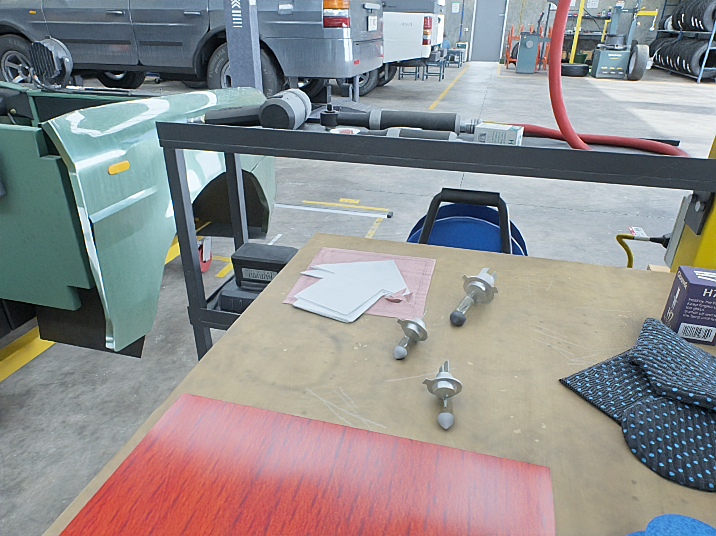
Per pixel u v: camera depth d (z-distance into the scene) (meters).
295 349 0.476
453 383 0.401
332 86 9.749
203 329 1.001
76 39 5.351
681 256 0.777
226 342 0.485
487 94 8.978
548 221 3.289
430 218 0.804
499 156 0.705
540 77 11.870
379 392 0.423
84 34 5.304
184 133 0.817
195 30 4.973
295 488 0.334
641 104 8.112
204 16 4.887
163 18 5.004
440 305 0.553
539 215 3.389
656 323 0.488
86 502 0.323
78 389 1.751
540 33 13.229
